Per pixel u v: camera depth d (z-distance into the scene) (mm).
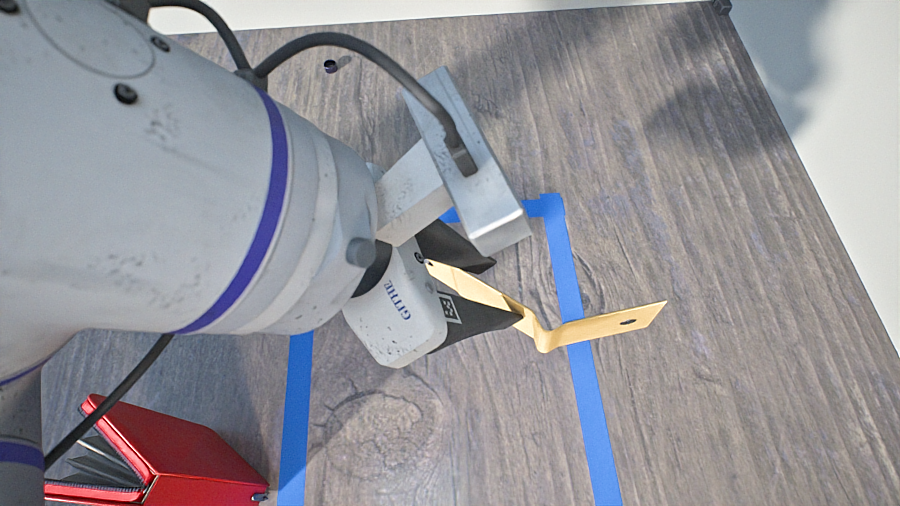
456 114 218
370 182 208
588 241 658
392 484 528
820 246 649
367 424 556
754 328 600
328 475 533
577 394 568
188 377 584
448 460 538
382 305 244
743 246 651
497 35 840
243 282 159
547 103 769
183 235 137
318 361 590
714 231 662
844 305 612
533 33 841
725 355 586
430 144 217
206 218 141
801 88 702
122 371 588
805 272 633
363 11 841
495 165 202
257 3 814
